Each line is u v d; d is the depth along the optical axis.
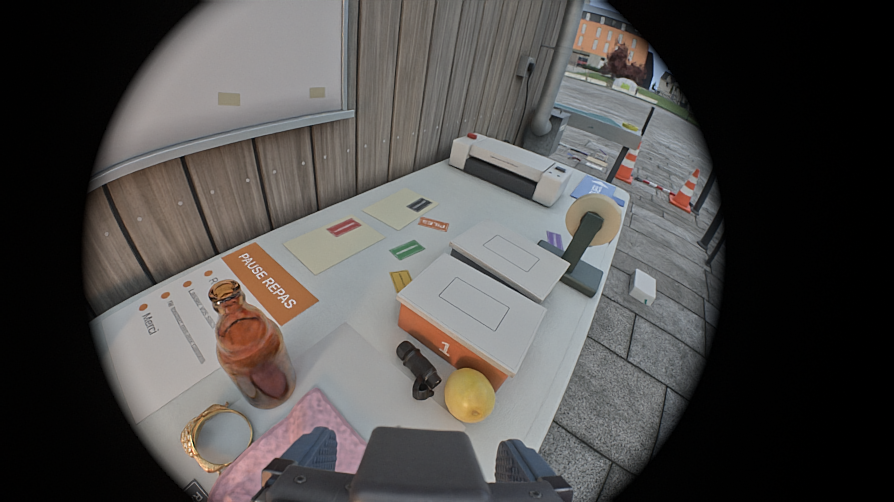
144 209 0.394
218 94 0.391
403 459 0.067
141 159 0.322
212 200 0.479
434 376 0.349
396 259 0.551
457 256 0.500
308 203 0.655
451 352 0.375
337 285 0.484
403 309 0.400
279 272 0.491
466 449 0.073
